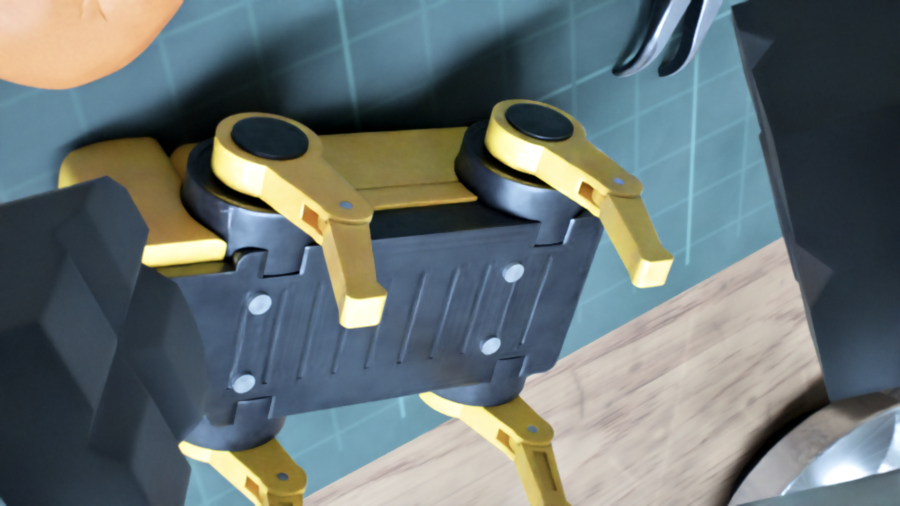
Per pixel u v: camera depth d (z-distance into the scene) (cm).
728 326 48.4
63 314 7.9
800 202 7.1
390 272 30.1
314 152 28.5
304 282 29.1
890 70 7.0
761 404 52.8
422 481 43.8
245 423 30.6
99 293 8.7
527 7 34.3
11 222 8.6
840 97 7.0
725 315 47.9
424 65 33.6
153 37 25.1
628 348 45.8
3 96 27.9
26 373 7.8
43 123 28.8
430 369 32.5
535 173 31.4
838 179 7.1
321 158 28.4
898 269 7.4
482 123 32.9
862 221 7.2
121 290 8.8
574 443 47.2
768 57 7.5
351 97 32.9
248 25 30.2
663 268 28.5
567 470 48.0
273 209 27.9
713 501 55.2
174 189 28.9
